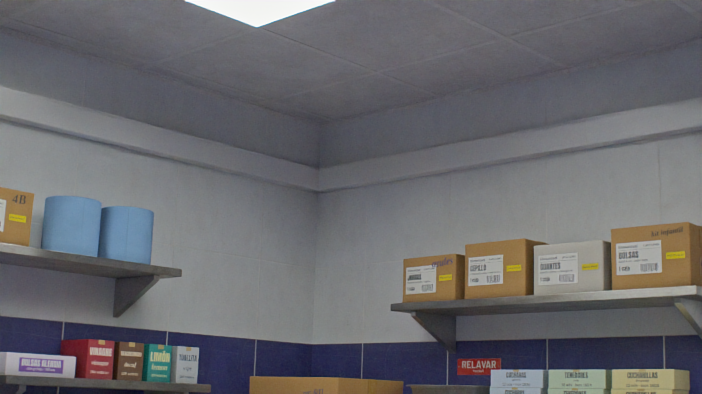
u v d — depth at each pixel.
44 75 3.604
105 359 3.372
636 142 3.488
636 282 3.118
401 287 4.117
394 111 4.308
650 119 3.409
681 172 3.352
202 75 3.960
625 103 3.543
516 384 3.423
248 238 4.219
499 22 3.313
